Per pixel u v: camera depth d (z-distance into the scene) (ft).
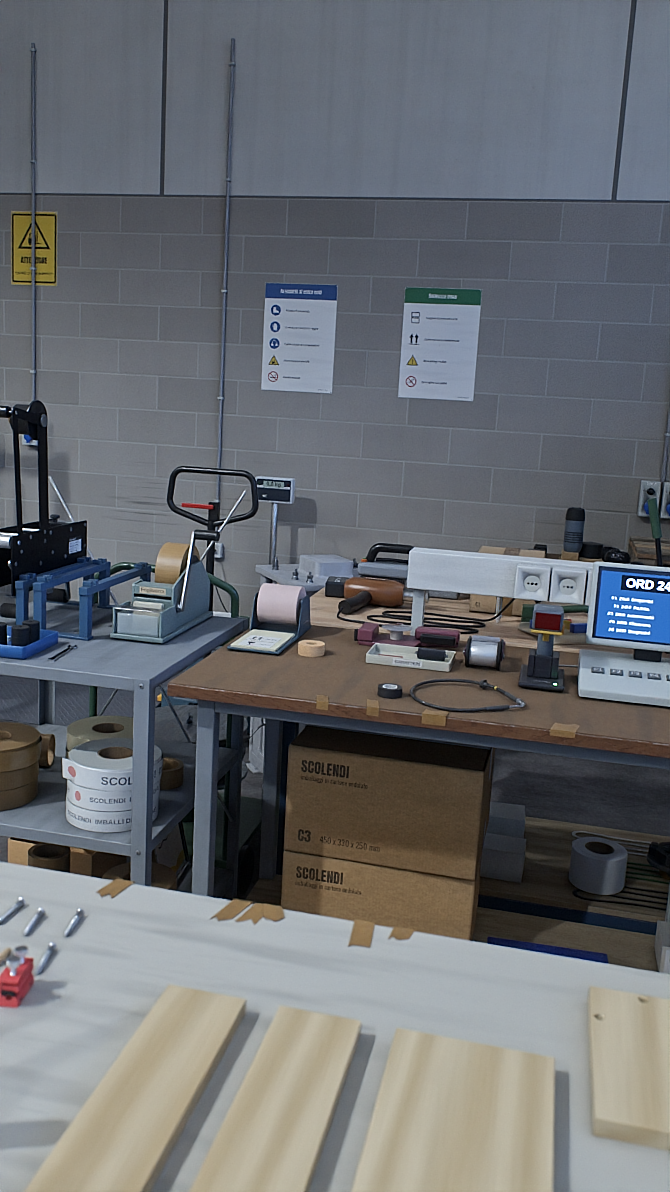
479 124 17.144
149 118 18.401
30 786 7.782
